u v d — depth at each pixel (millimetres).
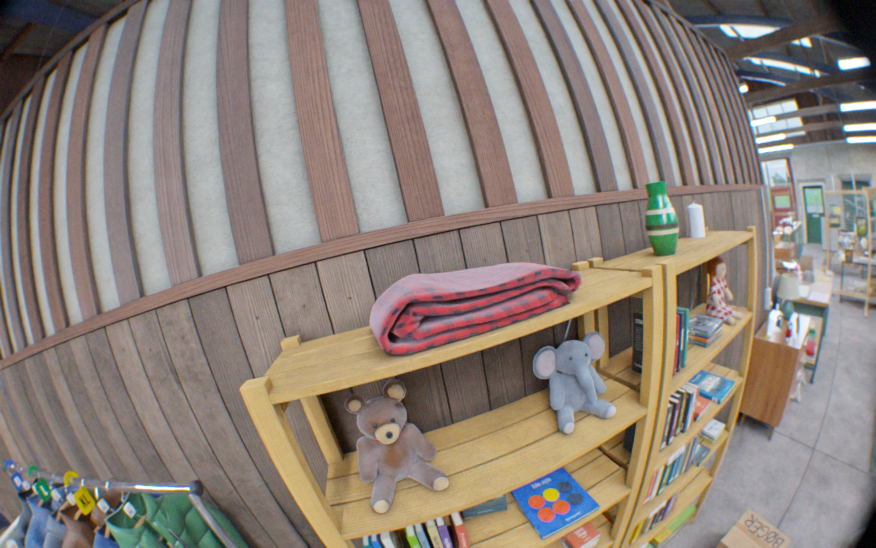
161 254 614
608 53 772
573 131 805
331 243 669
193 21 512
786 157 3887
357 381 412
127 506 346
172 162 563
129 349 585
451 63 675
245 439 685
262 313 661
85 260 521
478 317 464
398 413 552
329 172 657
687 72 887
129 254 564
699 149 931
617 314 877
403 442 574
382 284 711
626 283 525
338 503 536
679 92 878
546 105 745
